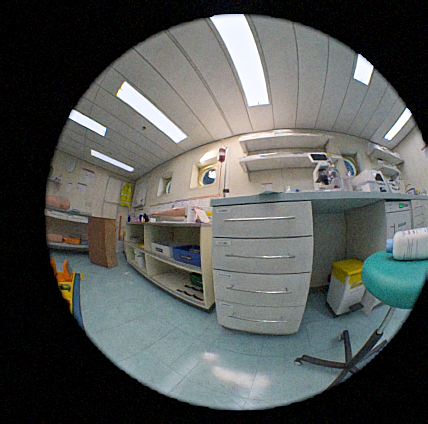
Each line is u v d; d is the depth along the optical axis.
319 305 0.584
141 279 0.890
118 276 0.684
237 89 0.643
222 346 0.322
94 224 0.662
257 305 0.428
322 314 0.461
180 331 0.378
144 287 0.755
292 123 1.039
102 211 1.209
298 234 0.434
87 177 0.683
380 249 0.296
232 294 0.472
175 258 0.851
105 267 0.667
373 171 0.437
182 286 0.887
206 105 0.811
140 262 1.046
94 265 0.502
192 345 0.286
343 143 0.892
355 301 0.320
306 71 0.298
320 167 0.641
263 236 0.477
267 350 0.281
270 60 0.285
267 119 1.041
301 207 0.446
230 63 0.340
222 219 0.543
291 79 0.446
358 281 0.356
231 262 0.499
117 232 1.631
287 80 0.470
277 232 0.462
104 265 0.656
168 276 1.034
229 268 0.498
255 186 1.165
